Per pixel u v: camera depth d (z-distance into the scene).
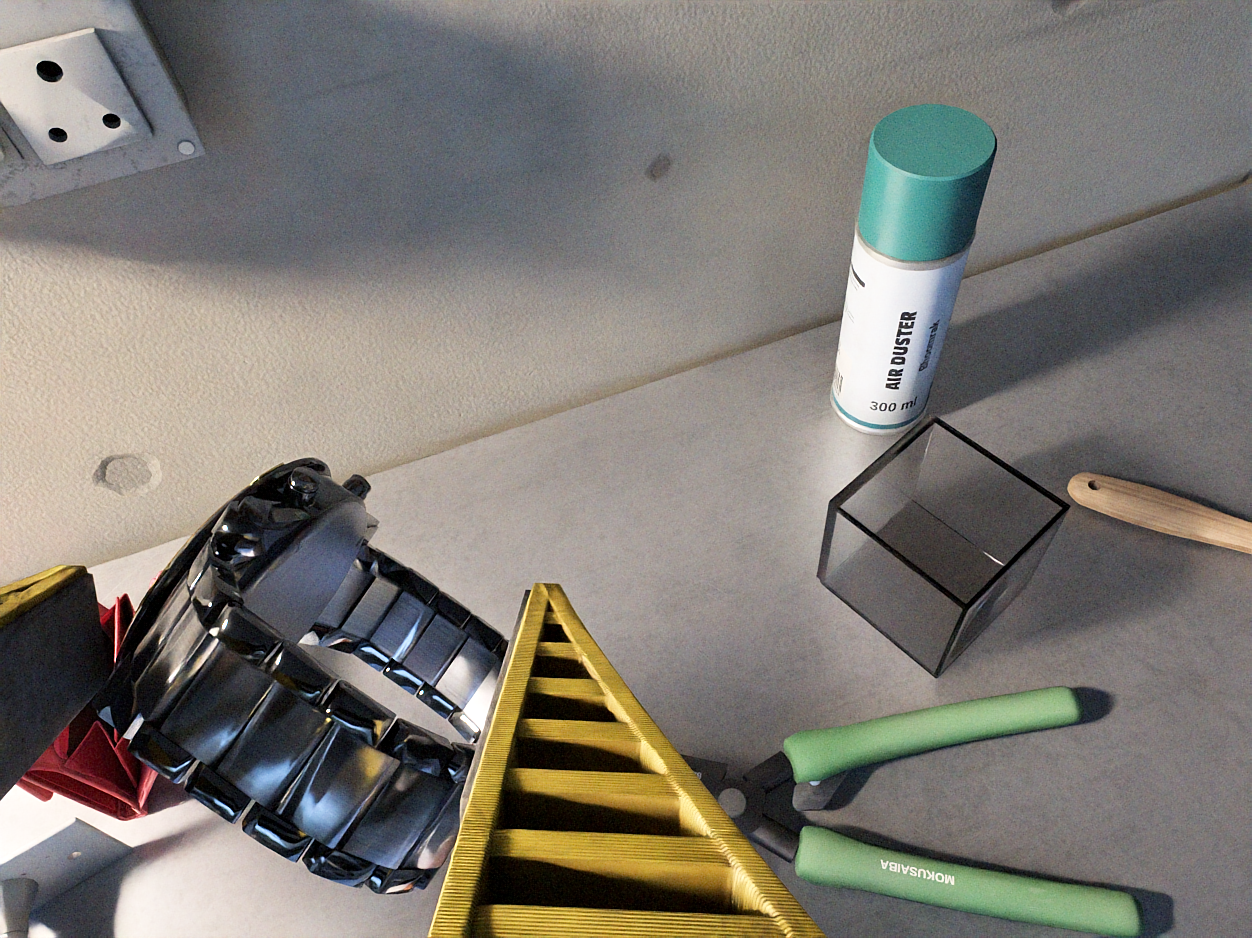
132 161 0.372
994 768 0.457
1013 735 0.466
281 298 0.489
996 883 0.413
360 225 0.473
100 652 0.140
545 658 0.115
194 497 0.577
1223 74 0.603
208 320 0.485
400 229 0.482
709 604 0.520
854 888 0.424
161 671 0.119
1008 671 0.484
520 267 0.527
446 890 0.075
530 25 0.425
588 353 0.598
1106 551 0.518
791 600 0.517
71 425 0.506
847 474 0.561
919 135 0.443
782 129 0.516
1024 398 0.582
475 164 0.468
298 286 0.487
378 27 0.403
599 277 0.552
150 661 0.123
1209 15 0.561
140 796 0.465
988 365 0.599
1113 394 0.578
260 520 0.134
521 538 0.554
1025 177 0.612
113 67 0.341
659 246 0.550
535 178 0.486
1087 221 0.669
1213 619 0.491
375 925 0.440
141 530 0.583
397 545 0.558
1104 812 0.442
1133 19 0.543
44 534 0.558
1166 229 0.653
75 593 0.134
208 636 0.117
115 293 0.456
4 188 0.364
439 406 0.589
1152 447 0.554
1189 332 0.600
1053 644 0.490
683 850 0.081
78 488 0.540
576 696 0.106
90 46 0.333
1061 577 0.512
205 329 0.488
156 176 0.420
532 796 0.089
